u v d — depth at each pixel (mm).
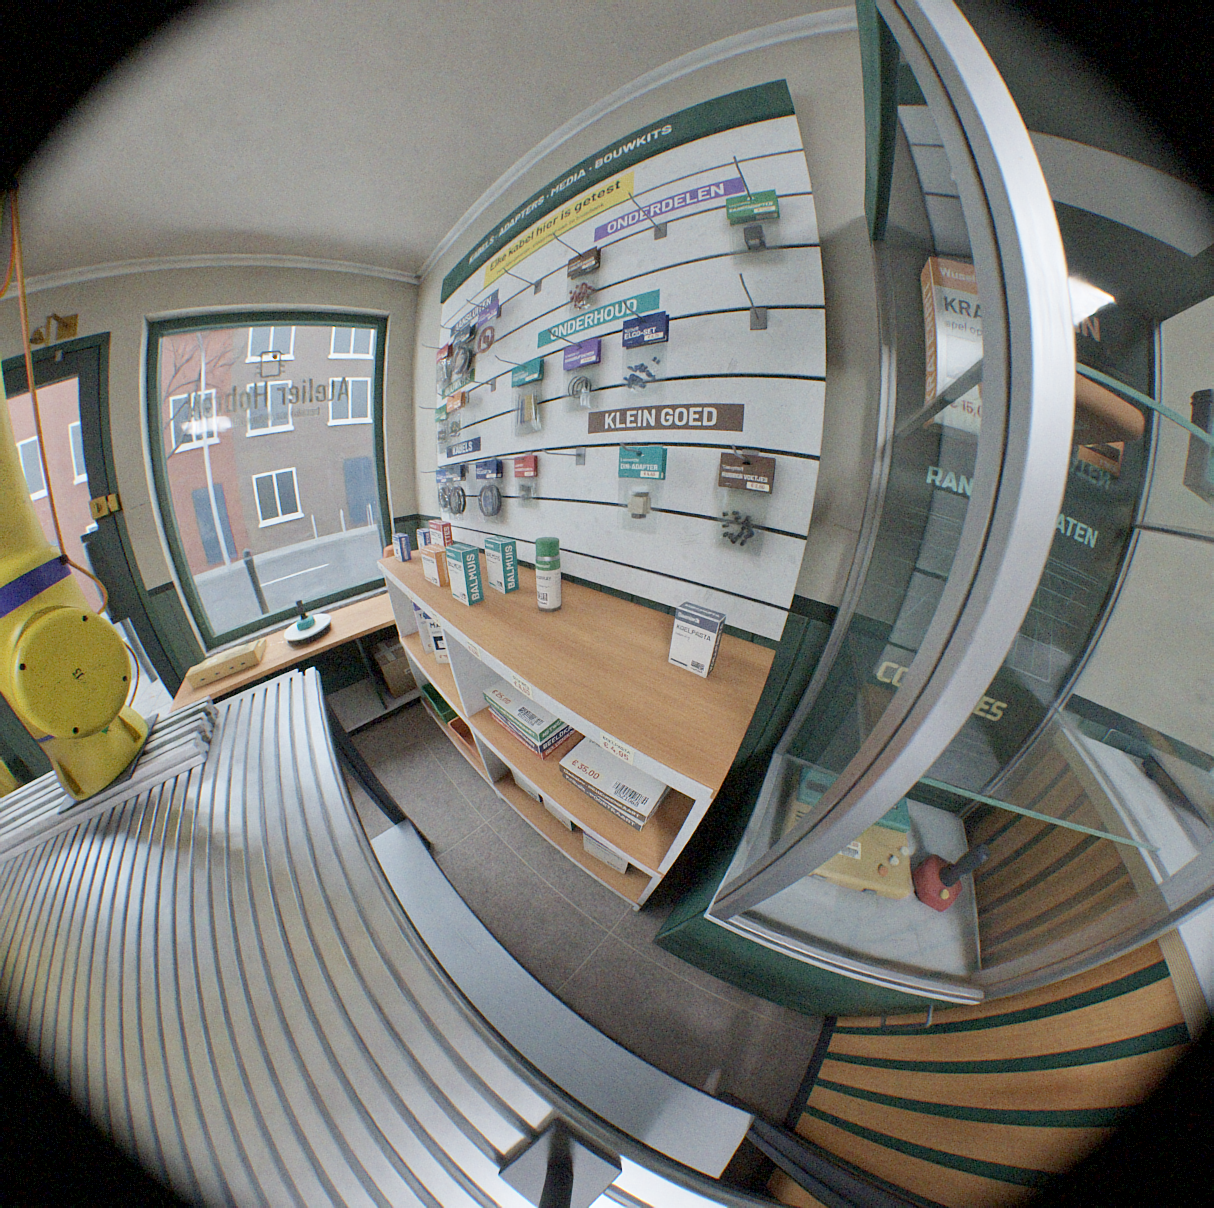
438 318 860
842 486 365
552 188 327
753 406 381
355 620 1137
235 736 247
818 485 390
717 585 530
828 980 160
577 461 632
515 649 492
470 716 792
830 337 279
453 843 785
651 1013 335
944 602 97
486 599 677
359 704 1226
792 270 237
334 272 534
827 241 190
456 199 425
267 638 890
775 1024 243
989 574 63
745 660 482
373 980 83
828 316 263
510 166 326
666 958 487
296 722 318
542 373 594
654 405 481
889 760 107
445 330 797
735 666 466
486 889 657
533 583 783
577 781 589
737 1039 230
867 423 303
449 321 767
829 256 204
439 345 849
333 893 138
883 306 187
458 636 548
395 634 1543
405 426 1241
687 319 375
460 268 621
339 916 121
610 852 639
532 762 671
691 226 274
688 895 515
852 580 371
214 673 555
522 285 532
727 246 267
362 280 661
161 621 422
